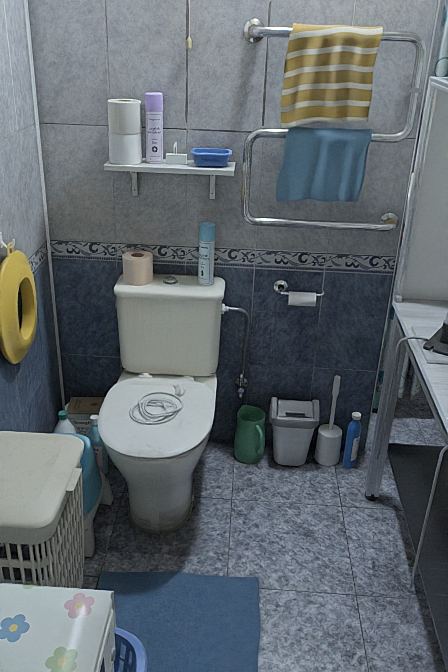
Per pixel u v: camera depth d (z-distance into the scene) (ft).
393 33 6.118
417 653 5.930
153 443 6.267
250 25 6.380
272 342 8.012
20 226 6.663
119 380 7.617
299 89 6.374
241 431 8.200
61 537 5.441
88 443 7.094
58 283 7.824
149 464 6.276
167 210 7.328
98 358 8.269
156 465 6.283
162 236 7.472
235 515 7.495
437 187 6.237
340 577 6.711
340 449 8.684
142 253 7.323
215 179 7.135
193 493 7.795
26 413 7.166
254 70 6.605
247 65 6.588
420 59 6.200
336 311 7.770
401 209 7.162
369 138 6.532
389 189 7.070
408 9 6.272
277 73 6.604
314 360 8.094
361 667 5.786
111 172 7.170
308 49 6.202
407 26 6.339
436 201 6.299
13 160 6.370
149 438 6.333
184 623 6.125
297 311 7.801
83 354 8.256
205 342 7.434
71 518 5.713
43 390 7.738
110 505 7.583
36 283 7.266
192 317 7.290
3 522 4.940
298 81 6.350
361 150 6.591
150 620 6.143
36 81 6.781
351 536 7.247
